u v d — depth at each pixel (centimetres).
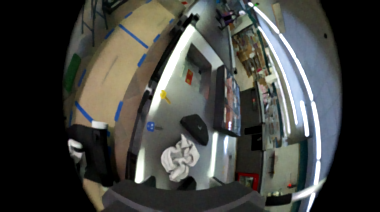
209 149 35.6
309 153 97.1
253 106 264.2
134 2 80.8
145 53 98.1
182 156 25.2
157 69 74.1
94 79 39.7
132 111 75.8
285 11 139.7
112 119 55.0
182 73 44.4
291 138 408.3
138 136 65.1
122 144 58.1
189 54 48.4
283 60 396.5
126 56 76.2
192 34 44.0
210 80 47.1
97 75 43.3
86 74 28.7
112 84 60.0
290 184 108.6
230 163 47.1
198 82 52.4
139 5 89.9
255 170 175.7
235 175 209.3
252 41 898.1
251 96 279.1
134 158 57.8
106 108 51.0
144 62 96.1
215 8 106.5
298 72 215.1
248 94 295.5
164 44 125.5
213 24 74.3
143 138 18.3
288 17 141.0
